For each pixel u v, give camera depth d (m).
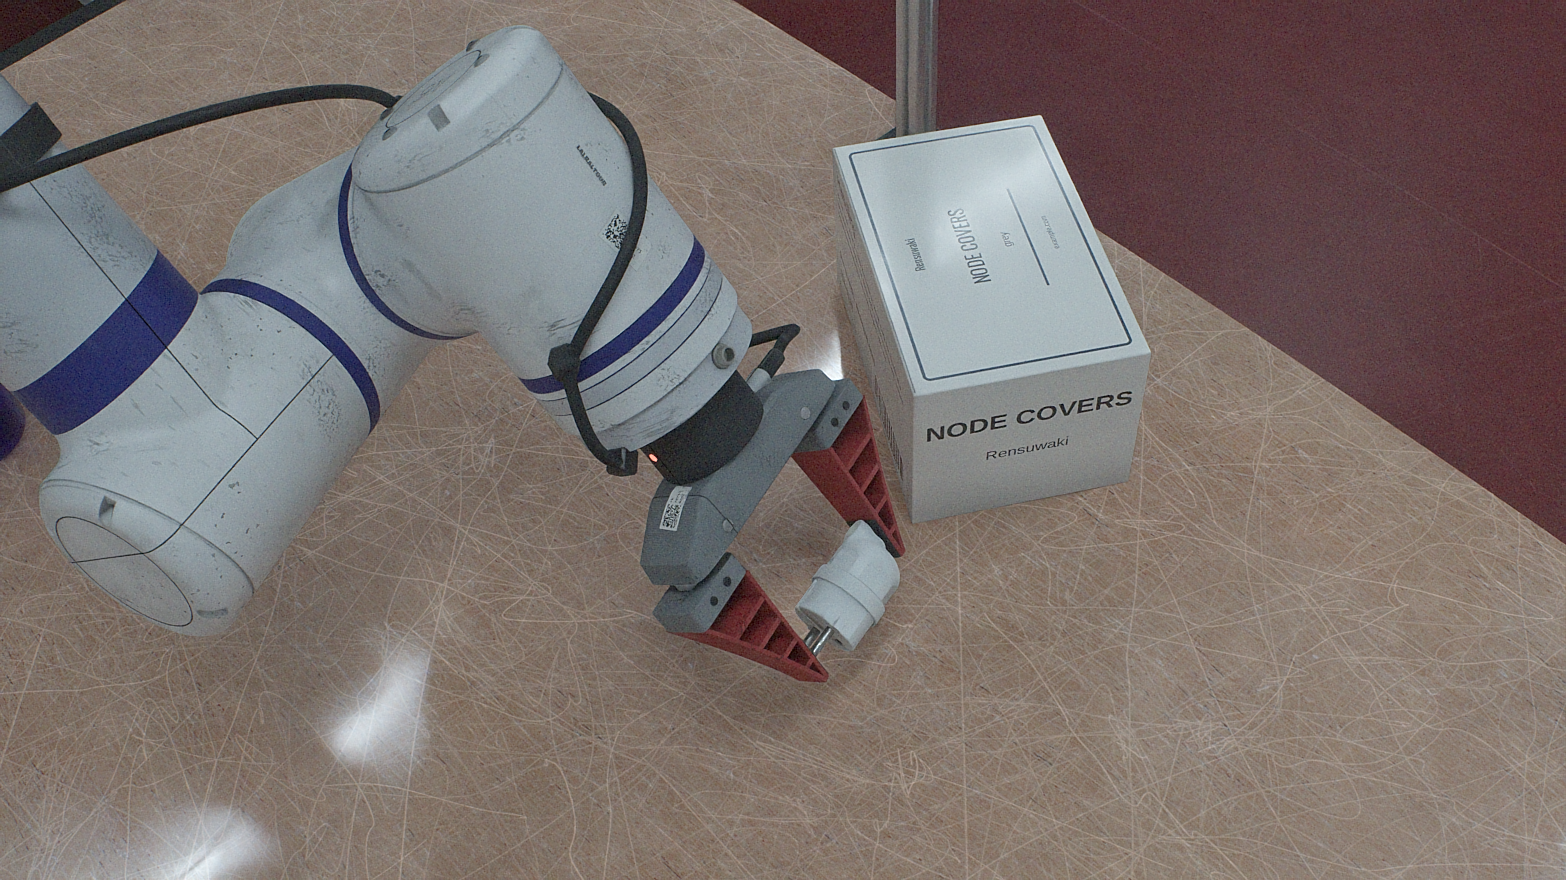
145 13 1.242
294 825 0.808
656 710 0.848
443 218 0.631
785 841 0.801
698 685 0.857
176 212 1.092
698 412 0.713
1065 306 0.867
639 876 0.791
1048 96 2.471
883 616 0.881
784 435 0.754
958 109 2.454
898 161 0.939
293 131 1.141
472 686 0.858
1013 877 0.788
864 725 0.841
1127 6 2.613
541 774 0.826
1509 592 0.883
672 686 0.856
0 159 0.572
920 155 0.942
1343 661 0.858
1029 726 0.839
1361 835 0.796
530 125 0.626
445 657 0.869
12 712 0.849
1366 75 2.502
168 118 0.568
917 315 0.864
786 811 0.811
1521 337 2.158
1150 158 2.382
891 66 2.521
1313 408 0.966
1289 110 2.449
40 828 0.806
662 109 1.143
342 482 0.943
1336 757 0.823
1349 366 2.128
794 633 0.766
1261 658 0.861
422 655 0.870
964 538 0.912
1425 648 0.862
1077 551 0.905
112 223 0.616
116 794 0.819
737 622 0.745
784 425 0.754
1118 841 0.798
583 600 0.890
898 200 0.919
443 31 1.208
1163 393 0.974
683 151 1.114
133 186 1.111
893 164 0.937
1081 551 0.905
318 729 0.842
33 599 0.895
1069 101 2.463
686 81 1.162
